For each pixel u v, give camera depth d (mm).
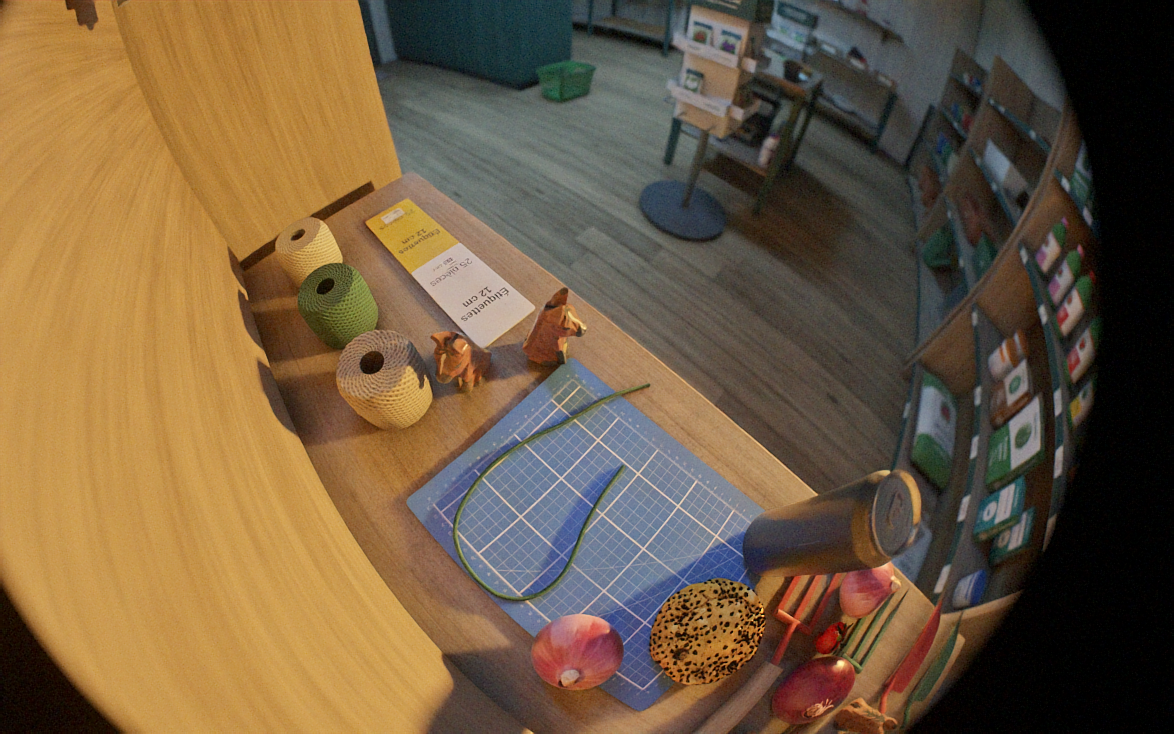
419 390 311
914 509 97
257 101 407
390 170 657
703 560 233
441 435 332
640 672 174
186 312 209
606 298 1385
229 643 57
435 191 577
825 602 168
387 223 529
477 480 297
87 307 88
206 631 52
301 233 433
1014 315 375
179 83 299
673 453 302
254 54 359
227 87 359
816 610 166
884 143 2338
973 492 244
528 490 293
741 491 270
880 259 1433
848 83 2348
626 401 340
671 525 259
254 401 253
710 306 1329
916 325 1036
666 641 175
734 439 304
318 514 221
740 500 262
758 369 1138
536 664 165
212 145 392
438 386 365
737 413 1048
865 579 142
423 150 2194
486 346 392
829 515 142
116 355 101
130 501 64
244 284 438
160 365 140
